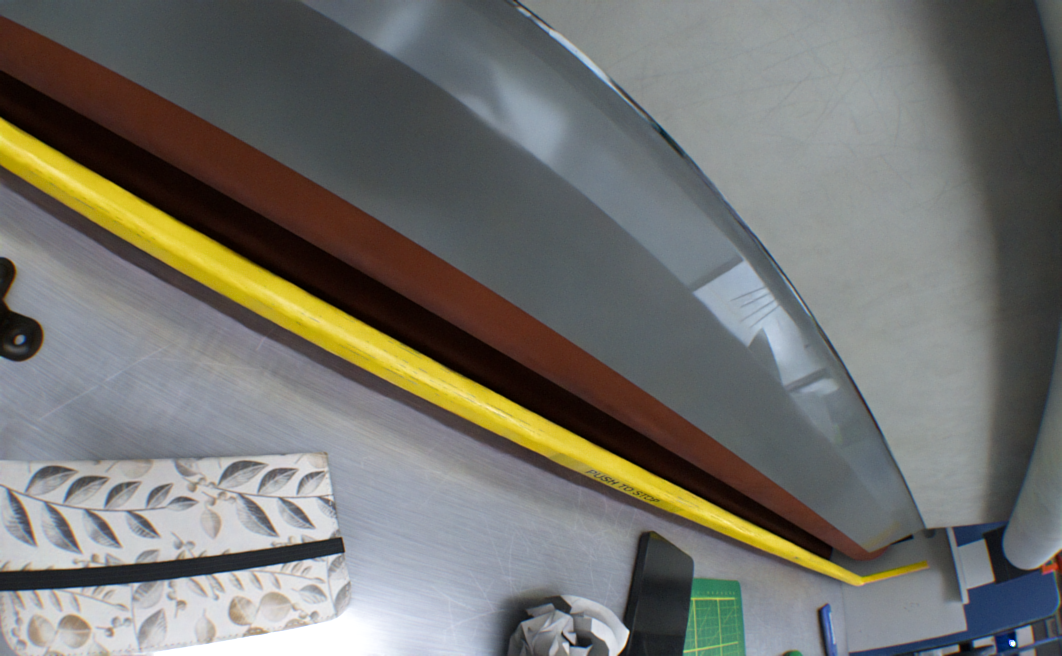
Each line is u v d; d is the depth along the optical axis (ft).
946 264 0.490
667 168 1.159
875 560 2.163
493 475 0.921
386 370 0.687
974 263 0.460
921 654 6.189
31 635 0.254
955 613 1.569
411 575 0.707
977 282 0.484
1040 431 0.605
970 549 1.592
